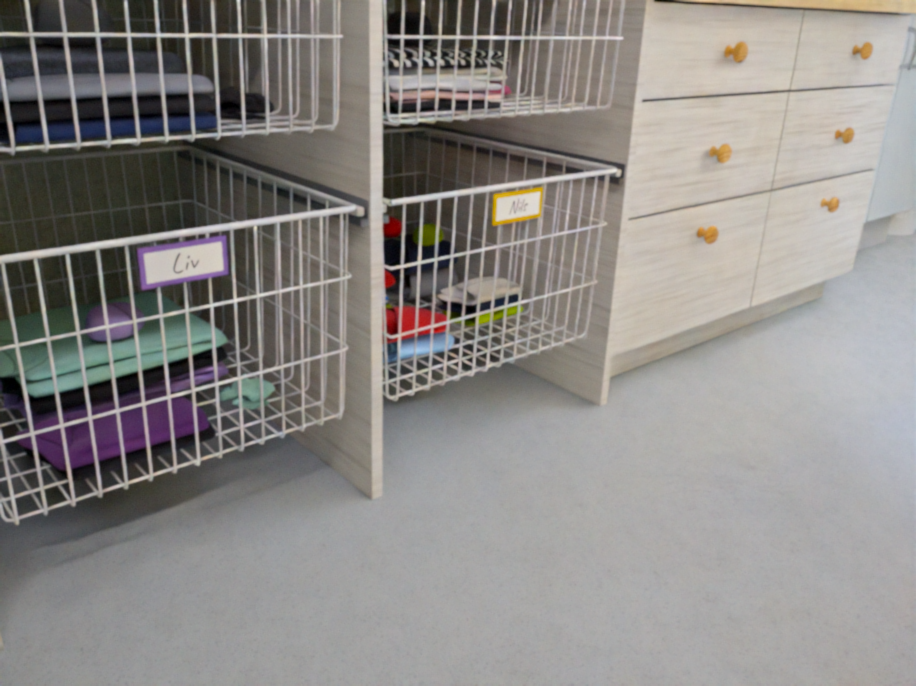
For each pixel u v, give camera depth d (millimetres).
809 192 1724
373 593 970
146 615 922
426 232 1497
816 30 1541
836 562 1057
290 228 1117
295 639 896
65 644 877
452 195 1074
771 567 1043
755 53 1435
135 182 1385
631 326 1453
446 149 1616
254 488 1168
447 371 1564
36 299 1341
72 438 964
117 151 1264
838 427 1407
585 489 1197
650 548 1071
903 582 1024
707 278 1568
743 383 1561
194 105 850
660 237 1424
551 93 1374
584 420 1397
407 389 1485
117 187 1369
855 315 1942
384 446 1292
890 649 914
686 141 1385
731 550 1073
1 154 1242
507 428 1361
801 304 2003
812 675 874
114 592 956
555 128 1385
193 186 1391
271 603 948
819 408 1472
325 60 996
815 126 1653
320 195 1039
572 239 1411
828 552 1076
